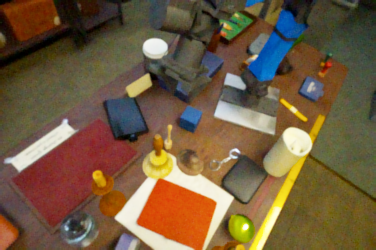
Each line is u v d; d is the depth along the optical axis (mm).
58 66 1939
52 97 1762
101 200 583
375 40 3082
